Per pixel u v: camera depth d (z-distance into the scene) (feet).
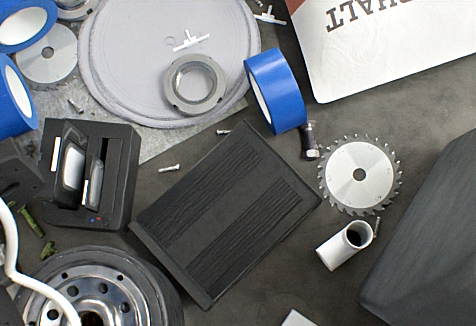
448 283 1.520
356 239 3.105
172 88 3.175
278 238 2.949
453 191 2.125
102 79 3.268
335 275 3.076
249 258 2.935
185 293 3.082
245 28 3.301
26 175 1.467
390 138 3.196
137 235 2.968
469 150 2.326
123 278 2.481
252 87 3.170
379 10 2.950
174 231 2.973
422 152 3.177
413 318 1.856
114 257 2.472
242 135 3.047
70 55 3.313
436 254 1.774
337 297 3.056
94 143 3.003
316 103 3.242
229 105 3.235
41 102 3.280
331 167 3.169
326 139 3.205
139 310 2.458
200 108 3.153
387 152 3.175
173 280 3.096
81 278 2.488
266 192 2.995
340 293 3.059
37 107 3.276
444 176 2.530
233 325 3.046
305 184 2.997
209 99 3.160
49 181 2.628
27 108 3.196
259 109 3.246
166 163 3.207
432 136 3.191
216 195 2.998
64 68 3.301
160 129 3.233
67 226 2.980
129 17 3.327
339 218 3.127
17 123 2.984
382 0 2.946
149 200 3.174
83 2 3.304
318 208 3.140
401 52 3.031
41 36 3.319
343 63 3.022
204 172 3.022
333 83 3.054
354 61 3.019
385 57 3.027
